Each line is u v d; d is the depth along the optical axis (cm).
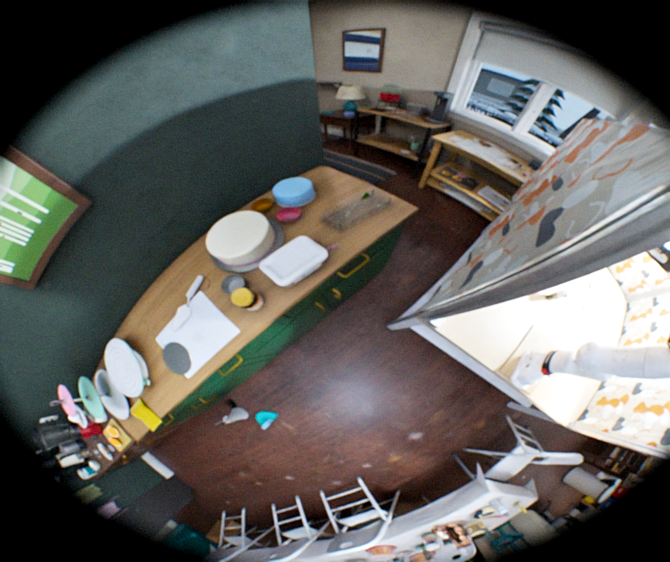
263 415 117.0
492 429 110.6
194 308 59.2
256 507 68.9
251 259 60.6
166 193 40.5
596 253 11.0
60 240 17.5
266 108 34.2
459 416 118.5
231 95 22.8
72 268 25.7
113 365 43.0
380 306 146.6
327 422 119.6
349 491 80.9
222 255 55.2
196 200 52.1
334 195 72.4
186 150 32.6
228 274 62.8
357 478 95.9
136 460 60.4
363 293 149.4
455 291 47.1
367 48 48.7
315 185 74.4
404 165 194.6
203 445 102.4
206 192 52.5
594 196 10.5
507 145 106.6
